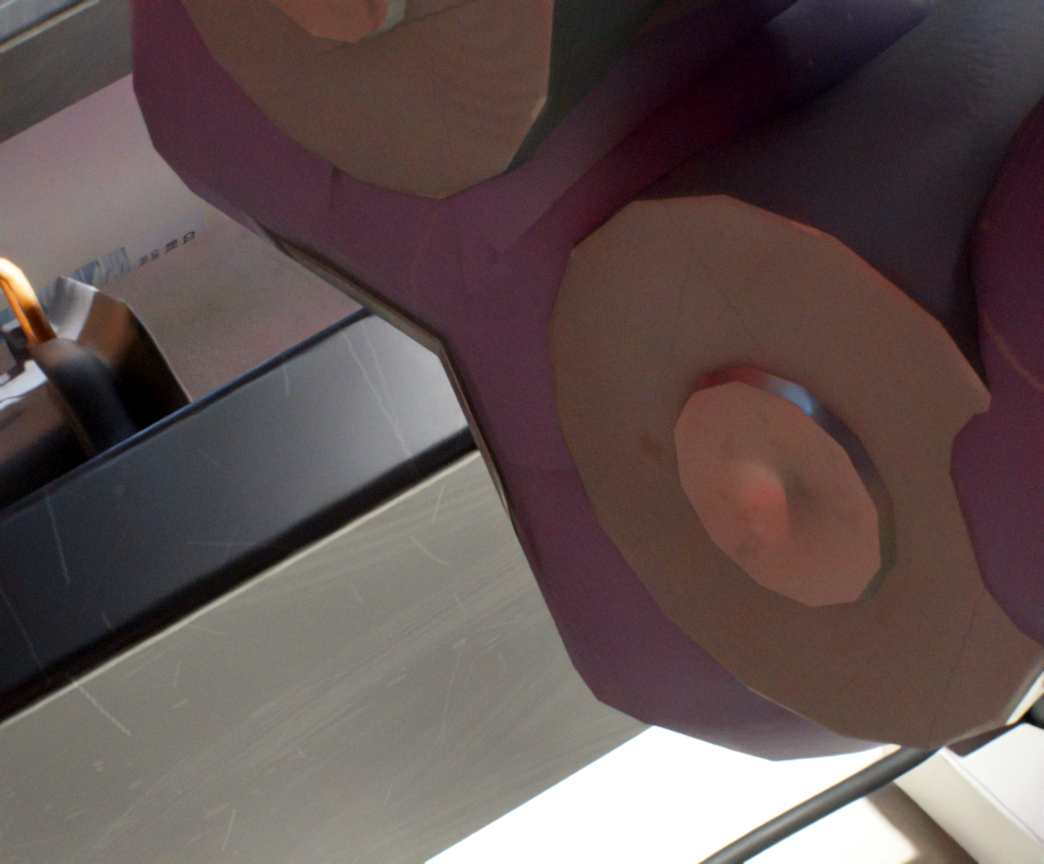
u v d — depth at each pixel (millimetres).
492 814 276
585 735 266
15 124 427
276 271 962
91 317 503
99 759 169
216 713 176
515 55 66
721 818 632
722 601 72
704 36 68
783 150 64
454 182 71
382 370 159
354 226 77
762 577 69
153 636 153
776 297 63
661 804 644
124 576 153
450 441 157
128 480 156
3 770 159
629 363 69
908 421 62
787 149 64
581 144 69
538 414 75
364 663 187
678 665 77
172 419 158
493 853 650
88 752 166
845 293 61
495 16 65
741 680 74
